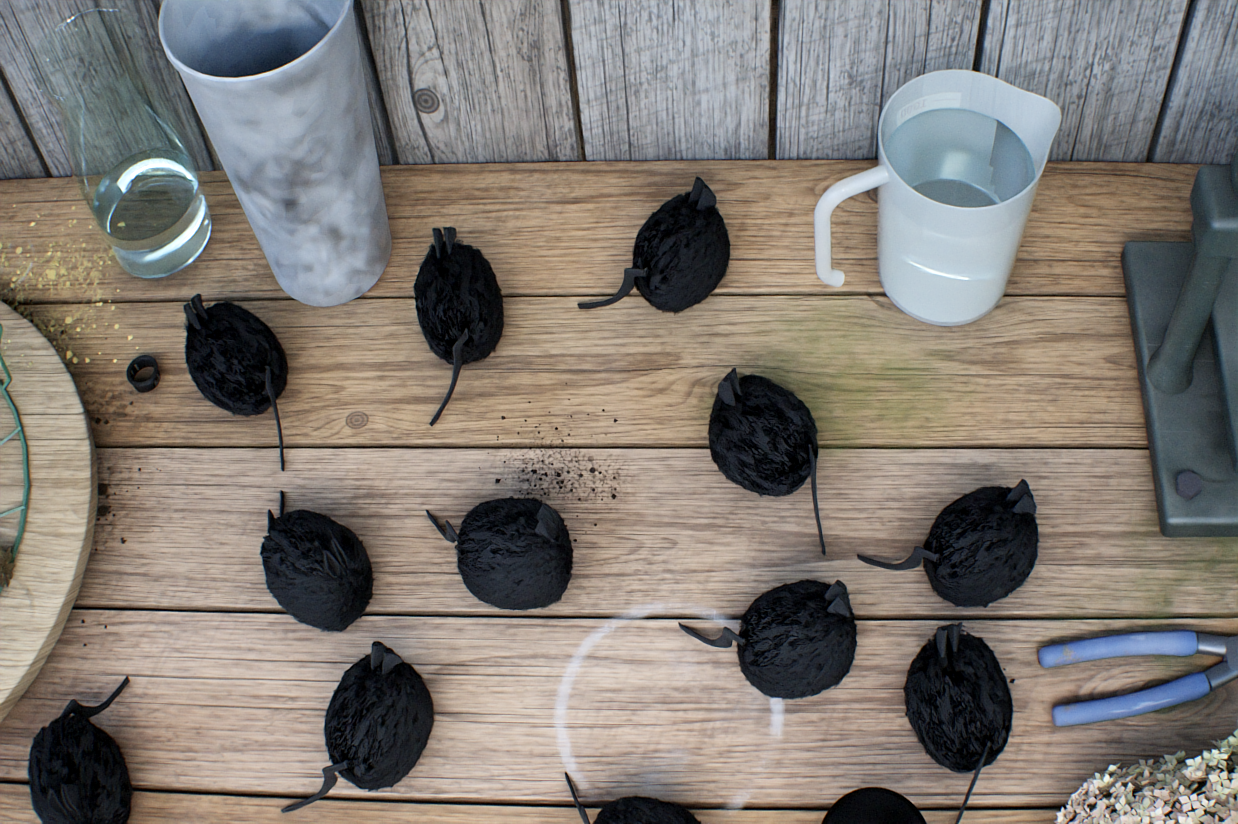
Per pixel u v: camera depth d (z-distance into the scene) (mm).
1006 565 992
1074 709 982
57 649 1059
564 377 1141
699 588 1054
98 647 1058
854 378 1126
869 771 985
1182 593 1029
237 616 1064
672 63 1153
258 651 1050
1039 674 1009
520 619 1051
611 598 1054
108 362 1174
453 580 1068
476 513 1024
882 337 1142
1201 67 1125
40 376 1122
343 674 981
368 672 977
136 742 1023
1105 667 1008
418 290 1126
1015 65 1136
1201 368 1087
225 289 1200
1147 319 1109
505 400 1135
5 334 1143
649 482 1095
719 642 1010
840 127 1200
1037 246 1173
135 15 1125
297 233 1103
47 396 1113
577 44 1141
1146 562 1042
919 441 1099
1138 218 1181
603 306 1164
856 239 1186
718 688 1019
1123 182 1199
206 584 1077
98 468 1128
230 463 1124
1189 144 1192
